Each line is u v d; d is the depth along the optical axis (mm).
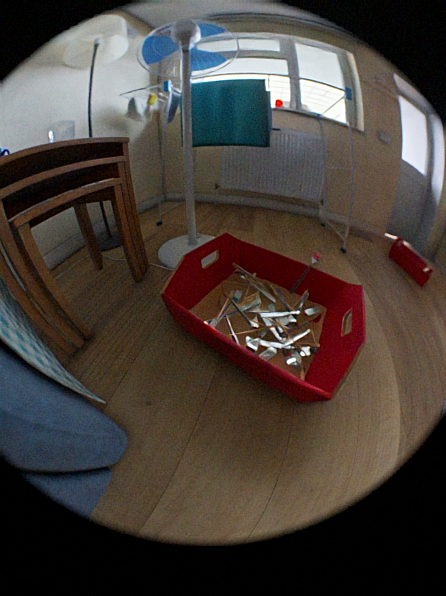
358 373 245
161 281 576
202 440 192
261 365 231
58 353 304
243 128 579
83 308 456
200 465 146
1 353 52
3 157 74
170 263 641
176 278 390
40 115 253
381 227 1000
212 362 337
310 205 1238
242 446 177
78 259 726
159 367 324
